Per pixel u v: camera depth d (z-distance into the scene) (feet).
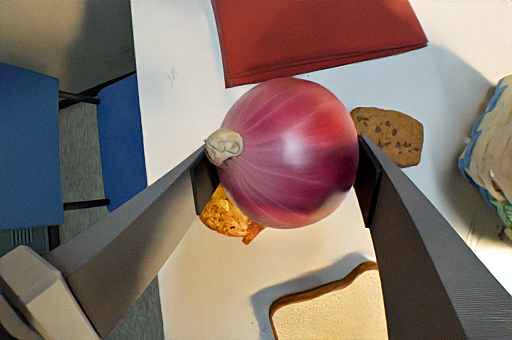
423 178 0.358
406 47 0.442
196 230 0.674
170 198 0.253
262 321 0.480
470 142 0.254
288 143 0.230
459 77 0.328
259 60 0.683
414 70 0.426
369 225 0.173
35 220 1.407
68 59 3.161
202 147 0.350
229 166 0.279
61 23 2.437
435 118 0.367
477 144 0.228
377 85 0.491
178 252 0.681
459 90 0.325
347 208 0.467
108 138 2.141
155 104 0.872
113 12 2.394
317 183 0.210
